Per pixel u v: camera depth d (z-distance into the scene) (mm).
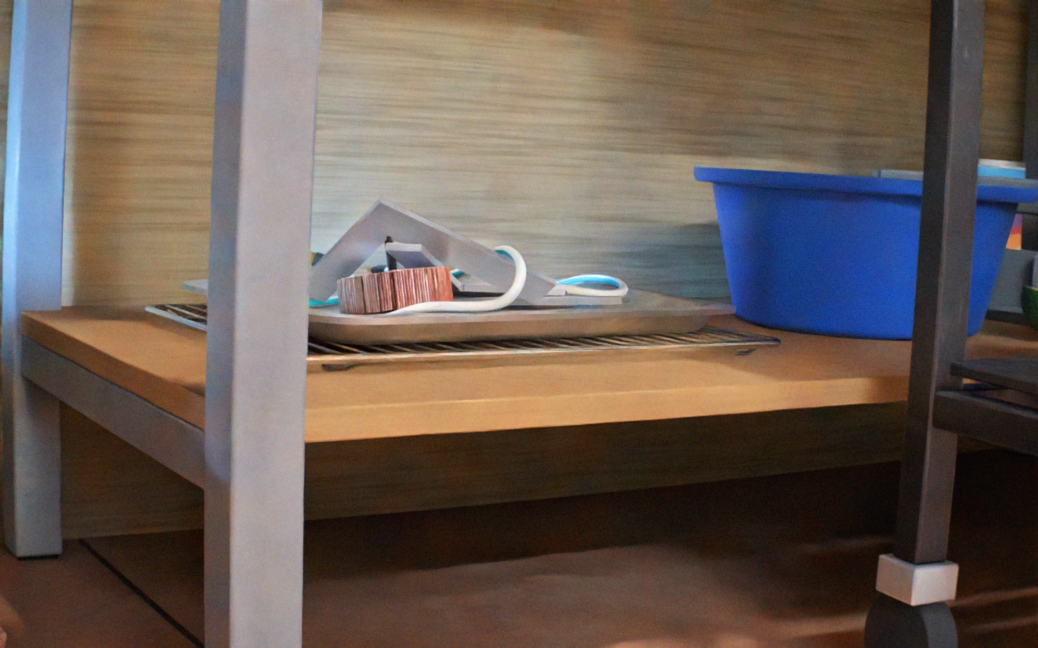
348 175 1310
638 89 1470
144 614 1024
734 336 1072
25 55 1081
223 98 723
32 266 1105
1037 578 1225
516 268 996
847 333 1191
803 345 1132
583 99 1435
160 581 1107
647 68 1473
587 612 1097
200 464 775
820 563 1261
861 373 987
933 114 895
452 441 1401
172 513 1256
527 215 1416
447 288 995
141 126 1200
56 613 1008
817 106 1602
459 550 1256
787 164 1587
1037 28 1743
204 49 1221
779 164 1581
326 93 1288
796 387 935
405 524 1335
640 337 1033
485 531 1325
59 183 1109
